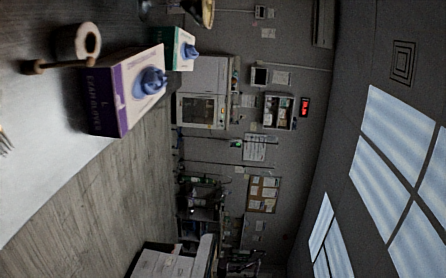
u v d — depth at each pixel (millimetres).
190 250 5204
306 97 3957
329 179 3605
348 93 3083
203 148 4552
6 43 192
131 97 428
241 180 4705
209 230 5281
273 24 3589
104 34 408
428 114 1348
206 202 5010
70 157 353
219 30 3738
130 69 409
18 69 222
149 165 3166
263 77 3750
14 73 216
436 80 1236
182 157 4676
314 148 4272
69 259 1460
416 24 1405
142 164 2927
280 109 3873
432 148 1281
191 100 3753
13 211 223
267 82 3814
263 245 5303
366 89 2516
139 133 2773
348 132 3015
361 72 2632
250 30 3677
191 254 5719
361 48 2594
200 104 3758
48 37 265
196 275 2486
